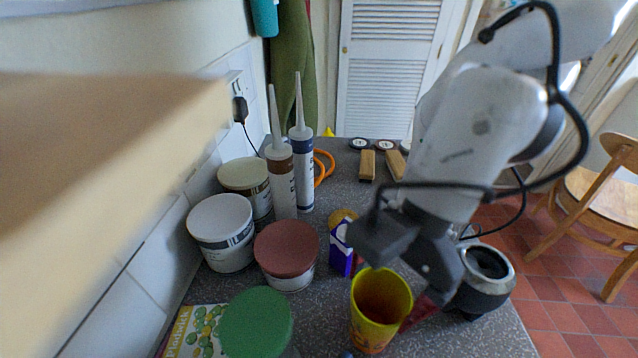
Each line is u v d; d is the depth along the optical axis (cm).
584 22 26.2
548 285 141.1
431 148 22.8
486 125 19.7
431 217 24.2
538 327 123.8
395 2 128.1
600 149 164.2
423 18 132.3
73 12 24.7
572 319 126.9
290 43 82.5
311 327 40.3
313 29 141.7
